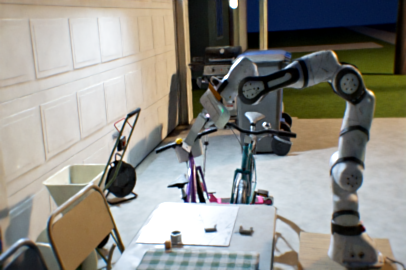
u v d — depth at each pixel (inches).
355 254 77.34
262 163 215.07
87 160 168.21
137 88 221.22
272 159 220.11
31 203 133.84
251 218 81.26
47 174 142.10
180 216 83.35
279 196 175.80
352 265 76.72
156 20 252.95
